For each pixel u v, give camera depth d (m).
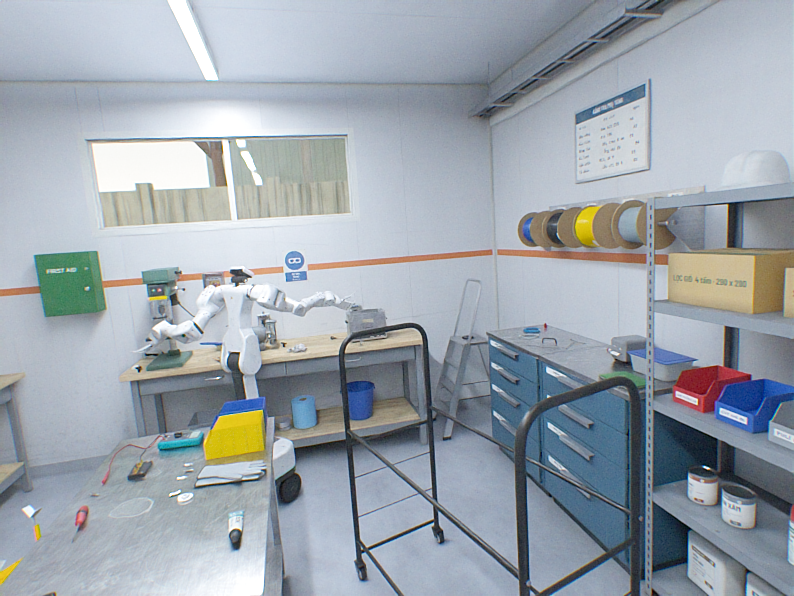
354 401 3.706
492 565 2.375
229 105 3.642
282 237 3.856
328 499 3.082
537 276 3.646
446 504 2.933
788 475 1.890
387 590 2.257
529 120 3.534
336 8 2.579
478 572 2.334
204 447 1.886
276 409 4.014
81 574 1.264
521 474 1.171
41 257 3.330
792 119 1.743
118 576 1.246
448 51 3.310
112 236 3.556
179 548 1.345
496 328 4.420
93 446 3.701
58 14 2.437
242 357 2.893
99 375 3.650
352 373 4.138
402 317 4.187
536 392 2.838
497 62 3.599
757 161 1.614
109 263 3.574
